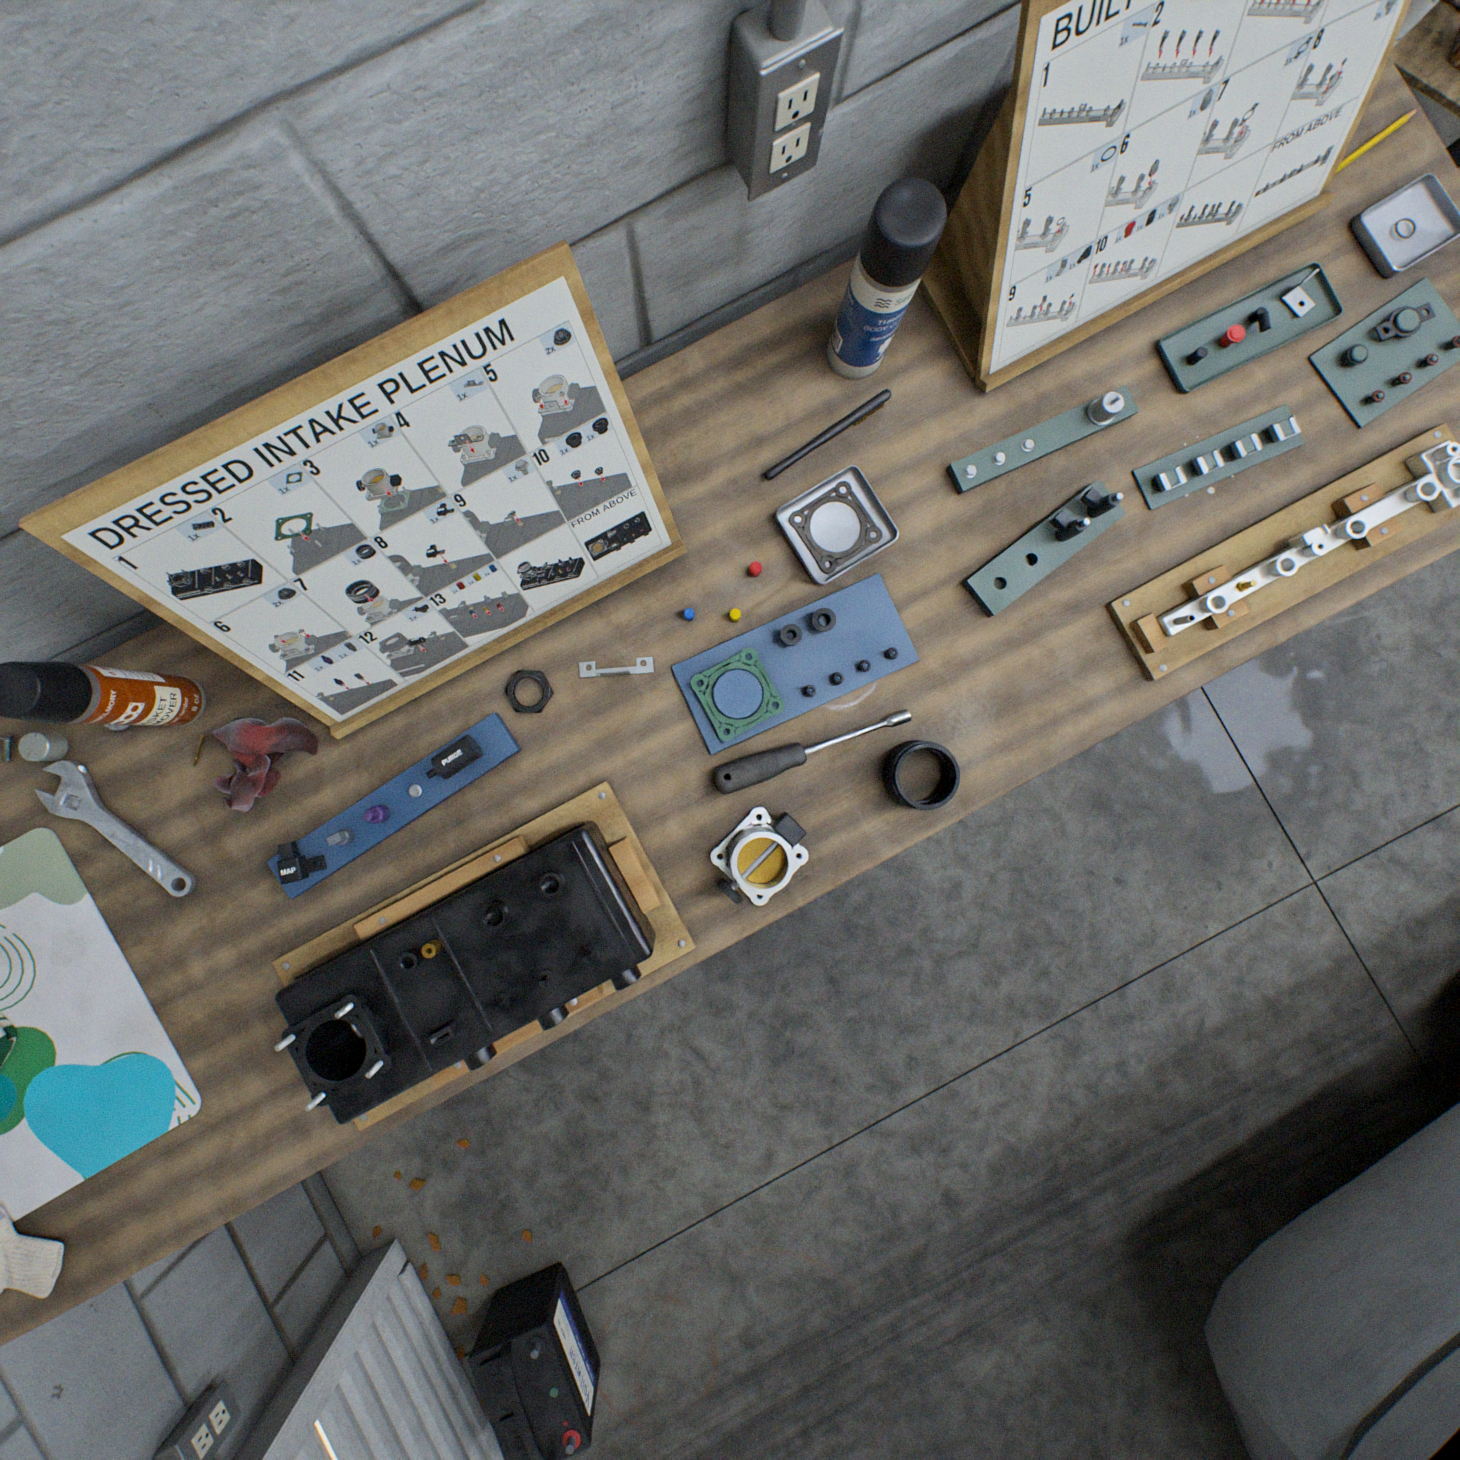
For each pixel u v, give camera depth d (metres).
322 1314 1.458
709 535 0.795
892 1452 1.610
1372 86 0.711
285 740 0.758
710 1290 1.622
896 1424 1.612
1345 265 0.808
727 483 0.797
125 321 0.467
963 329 0.792
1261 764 1.667
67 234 0.405
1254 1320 1.245
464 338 0.527
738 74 0.507
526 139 0.489
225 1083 0.773
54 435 0.522
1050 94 0.577
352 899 0.780
